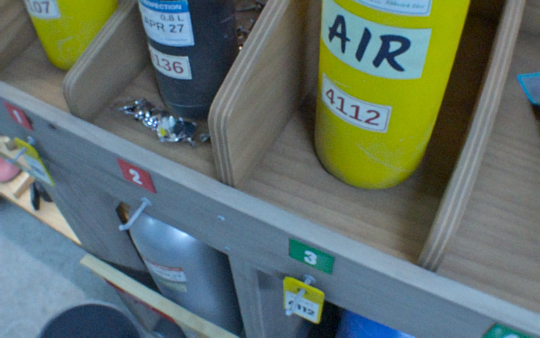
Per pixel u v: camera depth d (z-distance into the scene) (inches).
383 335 27.33
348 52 14.24
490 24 25.30
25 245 61.03
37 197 49.40
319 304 19.01
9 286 57.28
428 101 15.37
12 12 23.10
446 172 19.35
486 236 17.51
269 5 16.48
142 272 45.92
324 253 16.79
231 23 18.51
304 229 17.01
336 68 15.19
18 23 23.80
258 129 18.25
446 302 15.44
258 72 16.33
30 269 58.87
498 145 20.13
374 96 14.97
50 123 20.66
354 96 15.36
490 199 18.50
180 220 20.99
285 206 18.61
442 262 16.97
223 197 17.88
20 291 56.92
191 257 32.60
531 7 23.62
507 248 17.15
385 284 16.48
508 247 17.17
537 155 19.74
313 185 19.15
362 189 18.98
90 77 20.11
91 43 20.17
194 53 18.22
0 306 55.50
